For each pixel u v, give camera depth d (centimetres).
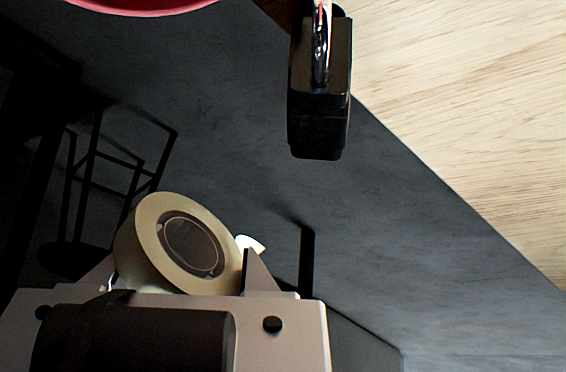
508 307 261.1
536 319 265.3
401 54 31.1
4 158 224.8
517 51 29.2
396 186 199.7
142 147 214.4
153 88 183.3
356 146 185.6
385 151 184.5
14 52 183.3
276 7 30.2
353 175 199.8
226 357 16.3
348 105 27.5
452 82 32.0
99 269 25.8
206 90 178.4
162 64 172.6
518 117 33.1
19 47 180.6
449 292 261.3
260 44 156.9
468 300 264.0
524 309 259.2
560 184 37.4
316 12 24.9
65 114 172.2
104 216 248.6
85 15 162.2
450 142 36.3
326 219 229.7
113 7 17.8
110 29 164.8
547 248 44.2
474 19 28.2
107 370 16.7
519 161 36.4
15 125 221.0
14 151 228.6
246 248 26.2
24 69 189.7
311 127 28.6
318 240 246.4
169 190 237.9
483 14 27.8
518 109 32.6
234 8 148.2
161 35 162.3
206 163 214.1
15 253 149.2
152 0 17.7
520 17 27.5
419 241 228.3
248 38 156.0
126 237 25.7
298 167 203.0
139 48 168.9
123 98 191.3
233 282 25.8
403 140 37.1
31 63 186.2
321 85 26.8
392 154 185.0
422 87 32.8
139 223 25.6
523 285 240.3
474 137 35.4
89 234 241.0
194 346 16.6
